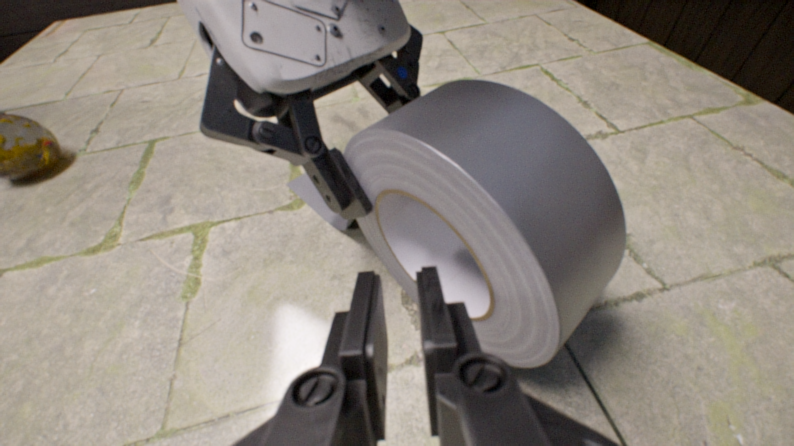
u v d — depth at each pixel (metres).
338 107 0.404
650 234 0.250
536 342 0.134
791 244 0.236
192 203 0.312
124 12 0.738
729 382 0.183
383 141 0.133
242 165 0.344
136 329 0.231
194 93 0.457
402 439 0.177
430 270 0.101
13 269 0.275
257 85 0.145
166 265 0.266
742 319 0.205
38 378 0.214
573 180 0.116
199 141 0.379
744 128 0.321
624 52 0.440
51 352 0.225
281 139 0.161
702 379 0.185
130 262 0.271
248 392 0.199
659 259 0.236
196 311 0.237
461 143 0.113
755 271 0.224
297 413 0.060
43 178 0.355
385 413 0.087
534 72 0.424
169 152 0.369
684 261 0.233
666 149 0.310
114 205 0.318
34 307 0.250
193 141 0.380
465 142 0.114
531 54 0.457
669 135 0.323
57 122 0.433
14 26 1.265
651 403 0.179
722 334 0.200
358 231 0.274
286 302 0.236
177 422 0.191
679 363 0.191
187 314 0.236
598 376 0.190
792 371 0.184
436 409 0.078
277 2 0.143
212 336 0.224
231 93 0.151
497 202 0.104
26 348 0.228
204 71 0.502
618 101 0.367
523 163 0.112
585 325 0.209
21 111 0.462
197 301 0.242
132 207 0.314
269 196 0.310
